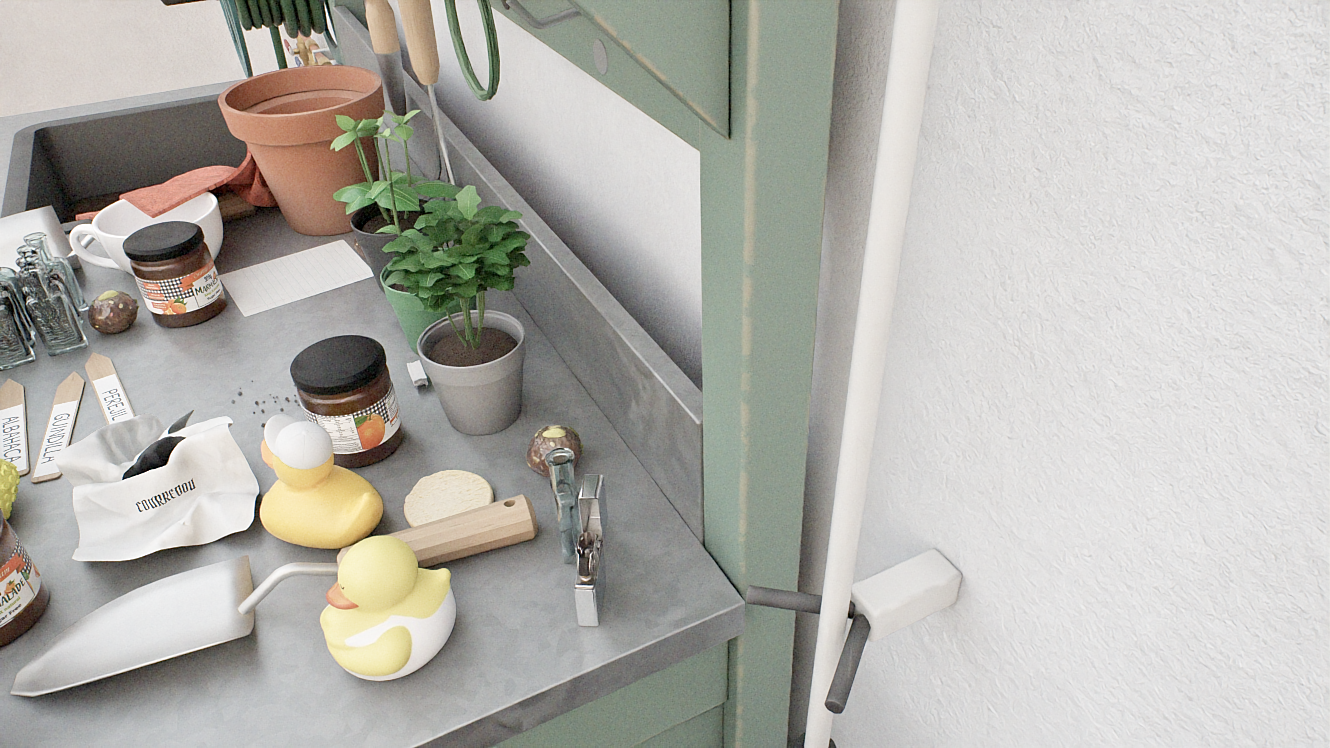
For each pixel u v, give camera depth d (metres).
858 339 0.385
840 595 0.468
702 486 0.599
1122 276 0.354
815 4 0.398
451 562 0.615
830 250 0.528
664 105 0.518
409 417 0.744
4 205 1.084
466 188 0.664
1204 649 0.371
